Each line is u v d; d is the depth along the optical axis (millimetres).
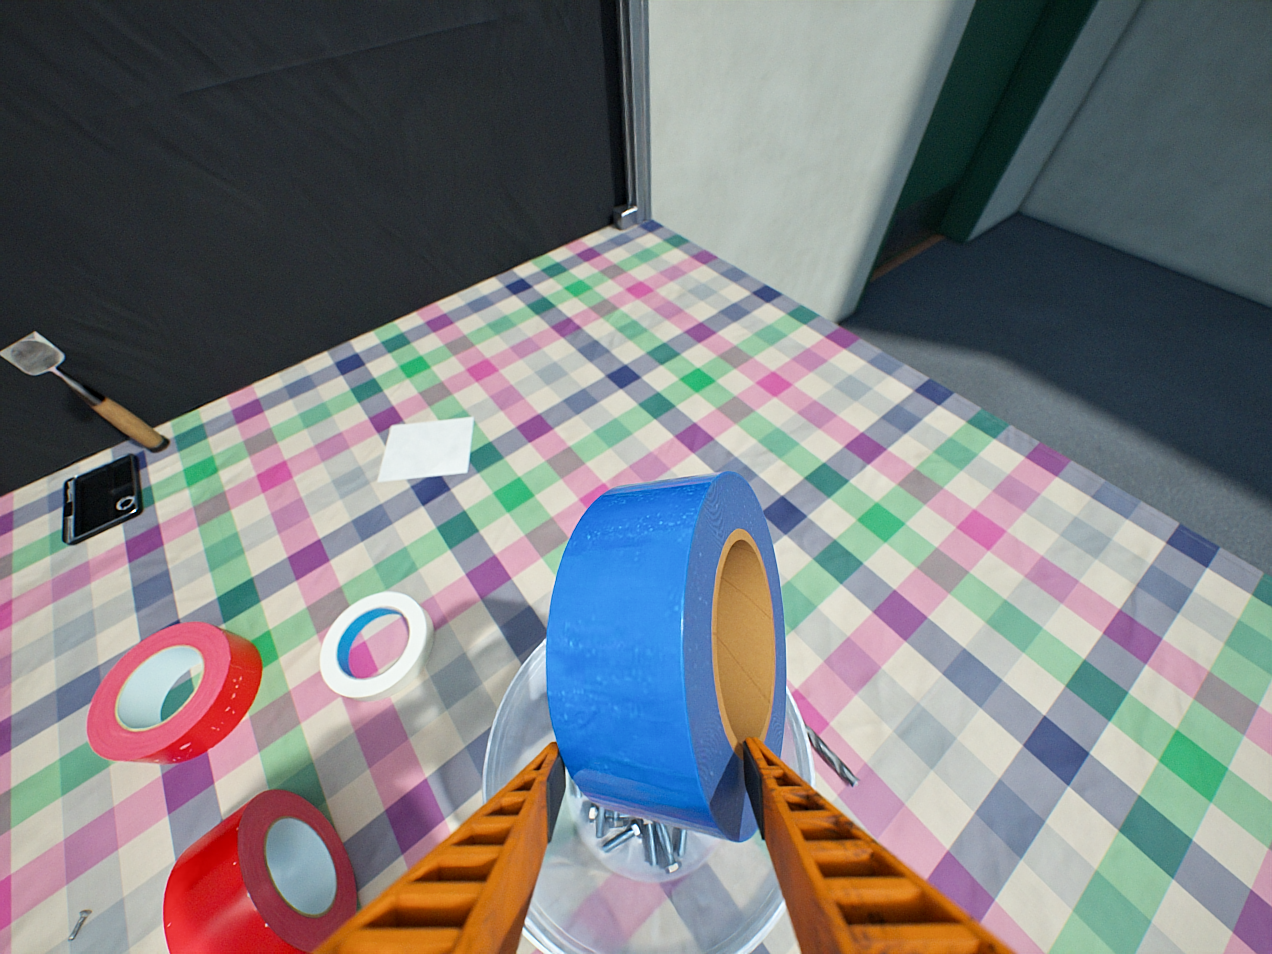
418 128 703
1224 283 2146
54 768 465
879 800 422
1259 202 1951
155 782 455
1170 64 1949
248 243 665
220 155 592
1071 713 455
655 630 132
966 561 549
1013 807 415
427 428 706
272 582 572
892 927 80
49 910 402
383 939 82
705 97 1001
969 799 420
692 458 653
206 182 600
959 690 471
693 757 126
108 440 708
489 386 753
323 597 558
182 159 574
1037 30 1836
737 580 220
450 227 821
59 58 476
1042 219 2552
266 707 490
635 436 680
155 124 543
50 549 613
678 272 913
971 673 479
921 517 584
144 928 393
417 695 491
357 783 448
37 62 471
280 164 635
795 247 1555
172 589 573
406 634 528
